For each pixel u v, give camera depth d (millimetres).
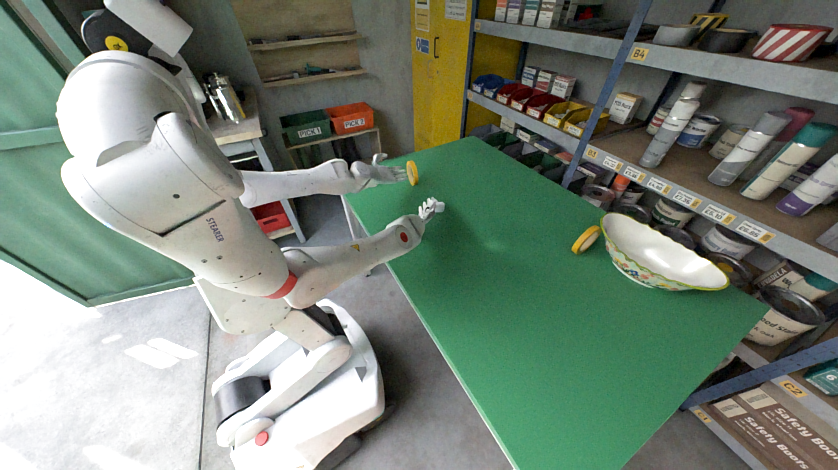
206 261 303
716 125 1079
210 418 1250
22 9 979
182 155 234
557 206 1074
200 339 1532
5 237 1293
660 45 887
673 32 860
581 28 1148
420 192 1170
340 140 2641
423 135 2735
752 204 871
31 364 1453
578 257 880
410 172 1218
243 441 861
